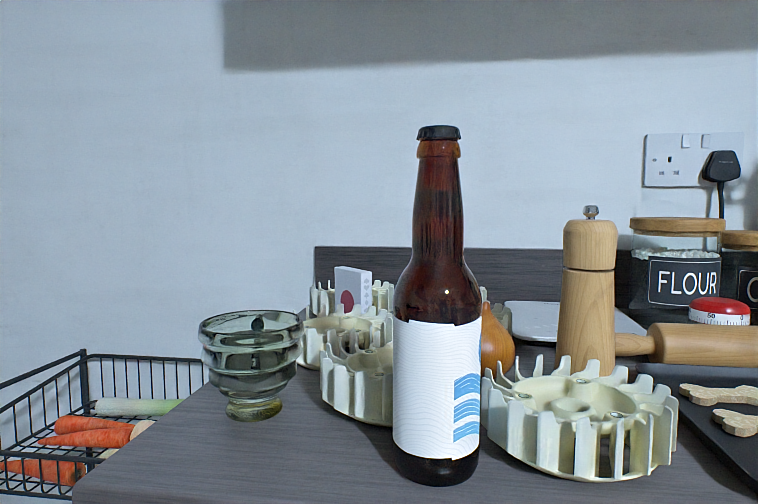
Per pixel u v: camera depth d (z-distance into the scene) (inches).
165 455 14.12
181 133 36.98
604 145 32.79
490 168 33.99
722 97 31.49
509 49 33.06
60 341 40.22
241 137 36.34
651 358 21.42
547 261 33.32
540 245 34.01
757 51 30.95
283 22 35.06
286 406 17.45
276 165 36.16
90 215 38.73
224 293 37.74
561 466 12.59
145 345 39.14
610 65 32.26
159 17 36.35
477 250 33.93
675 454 14.15
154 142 37.36
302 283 36.76
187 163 37.14
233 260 37.37
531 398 14.23
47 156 38.77
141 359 38.11
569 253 18.12
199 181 37.14
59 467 27.33
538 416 12.34
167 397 39.31
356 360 18.37
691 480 12.84
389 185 35.11
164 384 38.08
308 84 35.24
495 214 34.24
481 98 33.62
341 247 35.29
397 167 34.90
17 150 39.09
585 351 17.84
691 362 20.42
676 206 32.51
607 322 17.79
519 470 13.32
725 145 31.40
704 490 12.40
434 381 12.12
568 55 32.56
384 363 18.80
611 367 18.01
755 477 11.86
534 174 33.61
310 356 20.29
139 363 39.38
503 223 34.23
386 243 35.55
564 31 32.46
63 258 39.44
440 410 12.18
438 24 33.56
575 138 33.01
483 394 14.68
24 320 40.52
